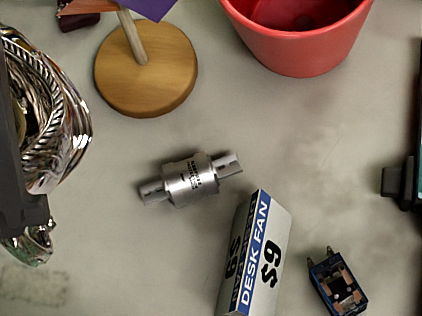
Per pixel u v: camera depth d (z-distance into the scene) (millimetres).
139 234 619
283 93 641
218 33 662
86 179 635
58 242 623
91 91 657
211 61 655
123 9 566
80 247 620
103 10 547
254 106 640
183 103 647
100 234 622
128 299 605
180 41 648
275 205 588
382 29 650
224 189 623
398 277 591
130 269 611
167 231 617
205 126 639
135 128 644
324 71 635
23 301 611
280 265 598
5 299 613
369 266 596
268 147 630
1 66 313
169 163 609
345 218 608
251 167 626
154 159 635
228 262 598
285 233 603
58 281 614
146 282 607
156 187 611
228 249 609
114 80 642
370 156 620
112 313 603
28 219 329
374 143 623
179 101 642
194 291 602
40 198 326
